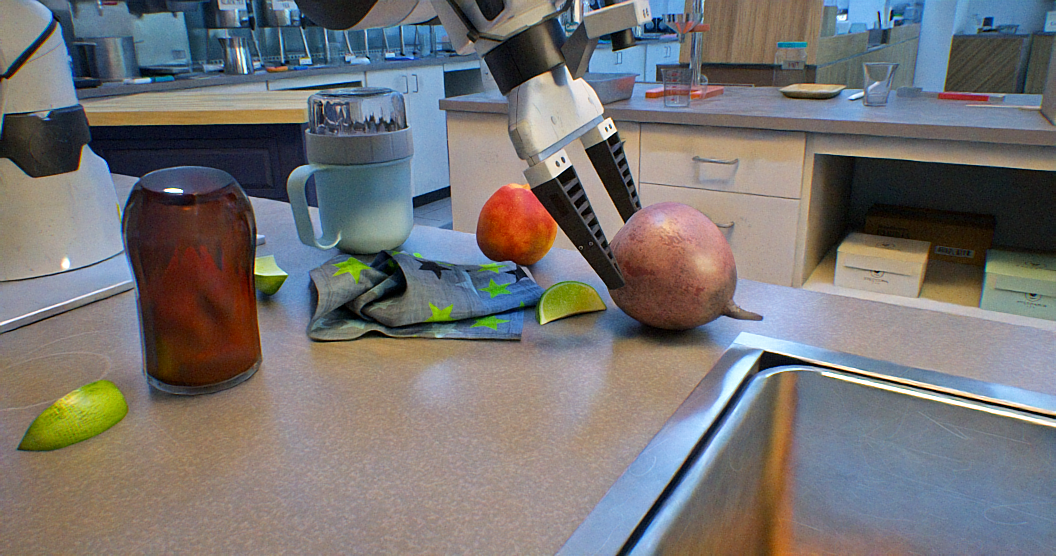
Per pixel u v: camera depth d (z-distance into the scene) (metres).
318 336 0.515
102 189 0.698
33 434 0.387
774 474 0.480
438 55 4.808
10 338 0.532
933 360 0.468
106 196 0.704
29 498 0.350
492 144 2.064
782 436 0.472
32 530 0.327
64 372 0.477
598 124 0.557
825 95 1.886
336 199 0.670
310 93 2.248
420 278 0.532
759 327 0.523
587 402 0.426
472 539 0.316
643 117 1.773
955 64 6.341
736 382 0.439
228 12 3.596
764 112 1.670
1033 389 0.430
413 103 4.284
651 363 0.473
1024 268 1.558
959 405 0.416
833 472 0.466
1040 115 1.531
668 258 0.477
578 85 0.533
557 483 0.353
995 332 0.507
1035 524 0.409
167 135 1.943
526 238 0.624
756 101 1.884
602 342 0.505
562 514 0.330
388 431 0.401
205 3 3.587
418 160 4.398
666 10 9.517
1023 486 0.407
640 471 0.355
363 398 0.436
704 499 0.360
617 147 0.566
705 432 0.389
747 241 1.738
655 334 0.516
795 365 0.464
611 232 1.933
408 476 0.360
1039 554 0.413
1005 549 0.422
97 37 2.997
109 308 0.585
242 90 3.300
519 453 0.378
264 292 0.595
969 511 0.427
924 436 0.429
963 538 0.433
